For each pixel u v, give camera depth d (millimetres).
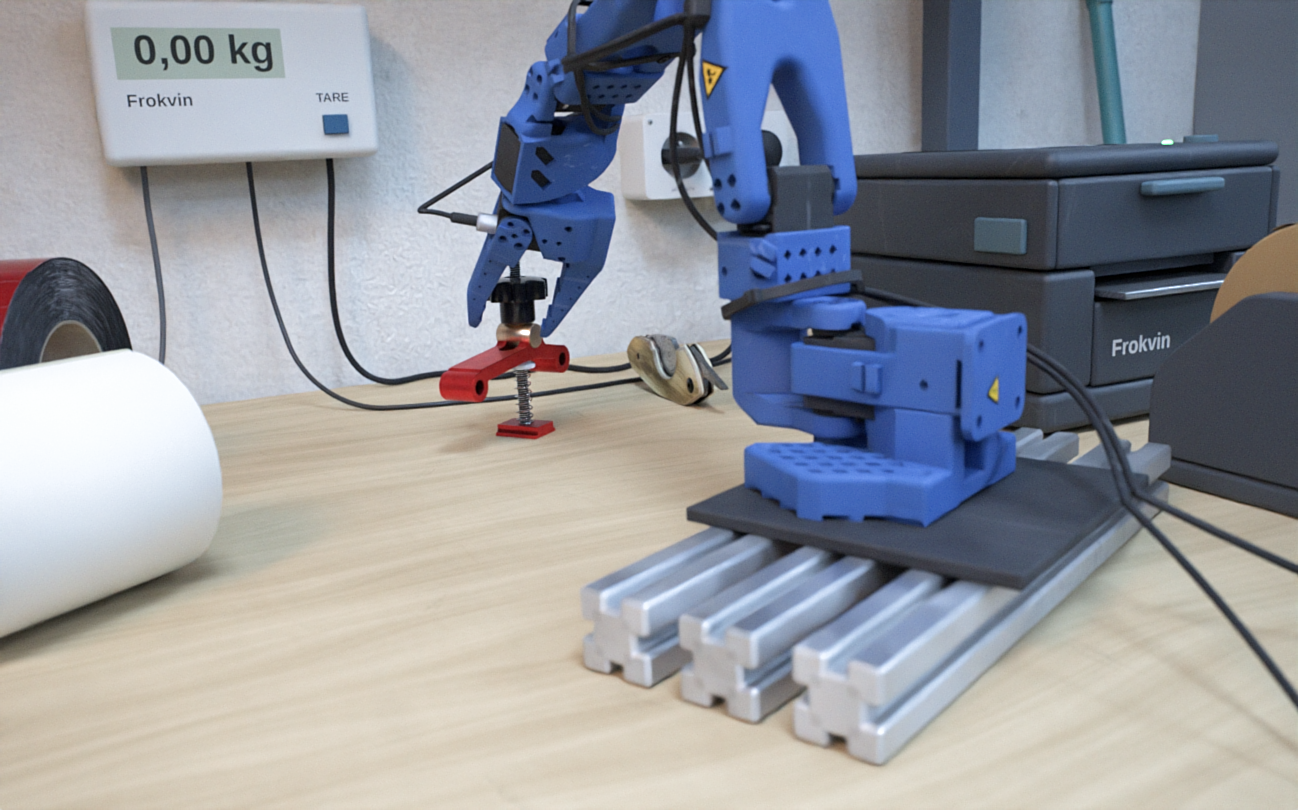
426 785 323
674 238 1036
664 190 970
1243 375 523
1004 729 340
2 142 787
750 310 483
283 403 858
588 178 631
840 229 477
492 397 829
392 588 474
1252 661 377
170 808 318
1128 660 381
